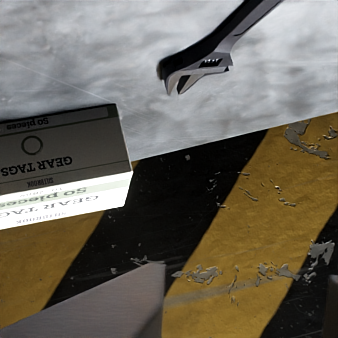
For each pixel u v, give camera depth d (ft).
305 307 2.695
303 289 2.711
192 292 2.723
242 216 2.782
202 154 2.844
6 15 1.648
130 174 2.069
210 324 2.693
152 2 1.727
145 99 2.135
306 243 2.750
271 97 2.305
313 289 2.710
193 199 2.804
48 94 1.989
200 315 2.702
